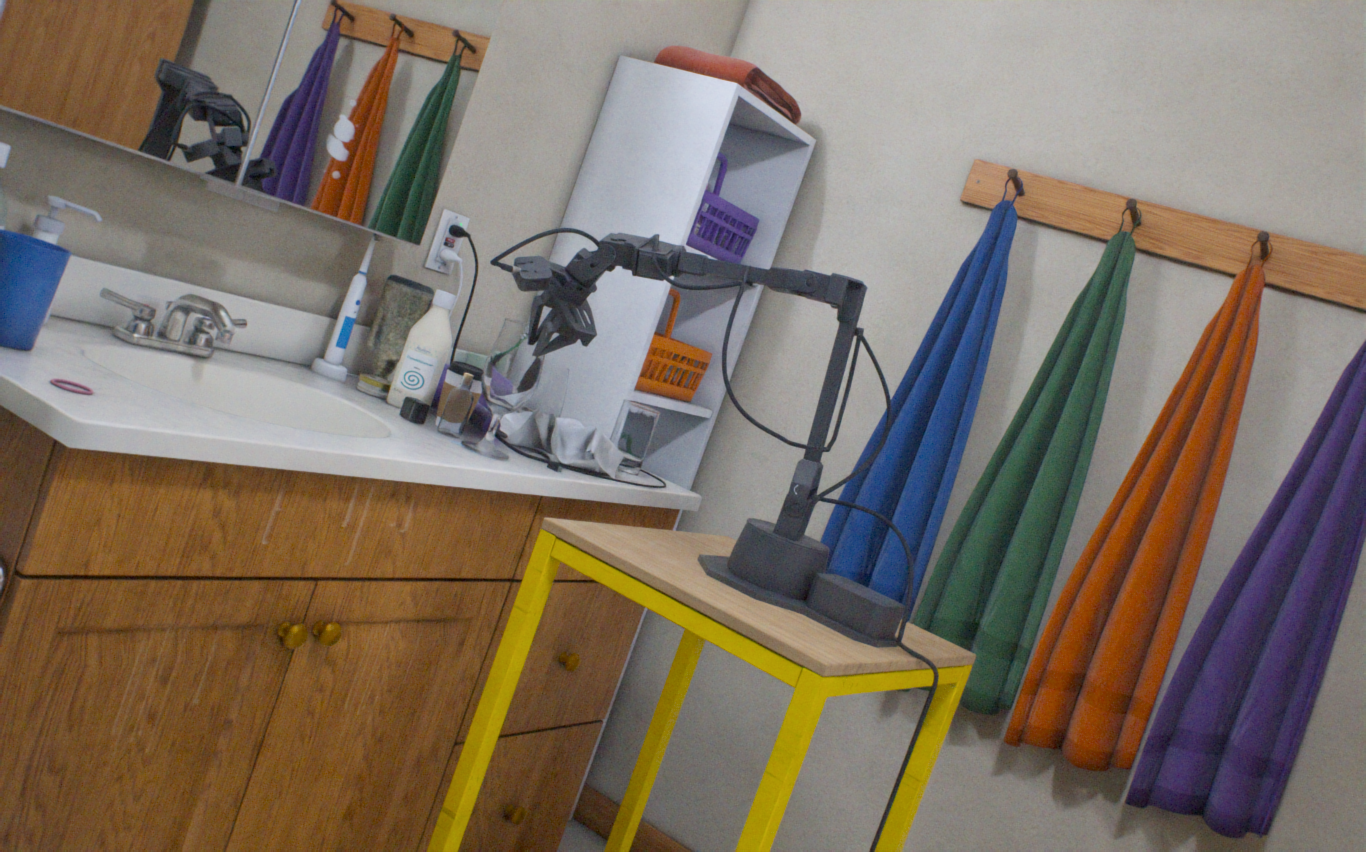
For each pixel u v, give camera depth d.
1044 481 2.345
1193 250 2.346
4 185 1.688
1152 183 2.415
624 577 1.628
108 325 1.853
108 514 1.365
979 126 2.601
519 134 2.445
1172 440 2.262
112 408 1.367
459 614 1.917
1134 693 2.261
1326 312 2.240
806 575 1.724
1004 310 2.529
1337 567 2.123
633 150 2.558
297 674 1.678
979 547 2.408
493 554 1.936
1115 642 2.249
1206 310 2.340
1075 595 2.326
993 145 2.581
